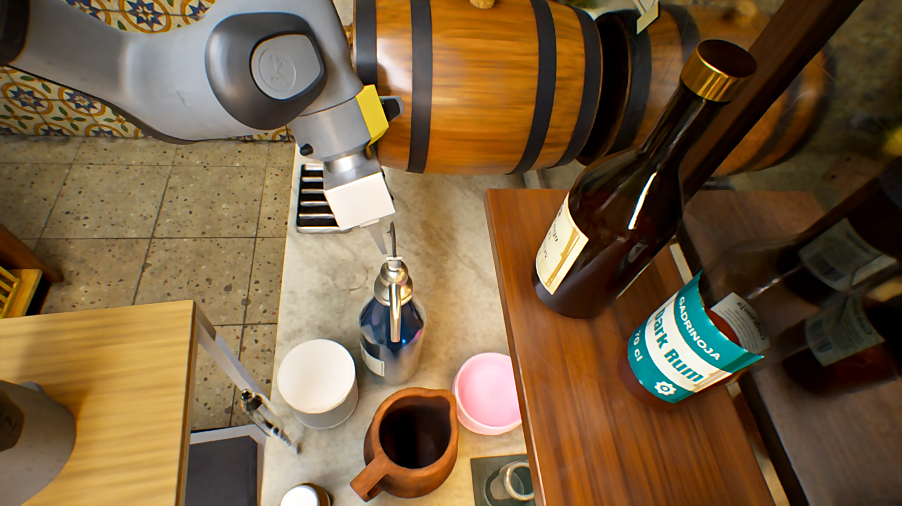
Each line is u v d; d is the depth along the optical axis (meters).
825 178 0.357
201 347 1.661
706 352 0.321
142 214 1.922
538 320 0.454
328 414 0.644
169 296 1.748
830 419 0.357
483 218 0.976
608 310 0.470
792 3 0.367
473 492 0.696
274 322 1.745
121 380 0.677
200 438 1.365
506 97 0.630
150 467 0.623
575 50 0.643
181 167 2.075
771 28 0.386
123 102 0.401
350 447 0.708
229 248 1.888
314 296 0.834
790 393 0.391
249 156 2.157
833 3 0.339
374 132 0.492
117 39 0.388
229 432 1.383
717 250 0.472
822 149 0.359
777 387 0.403
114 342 0.705
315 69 0.405
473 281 0.891
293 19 0.389
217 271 1.827
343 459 0.698
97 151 2.064
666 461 0.397
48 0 0.343
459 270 0.901
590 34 0.656
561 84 0.643
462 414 0.702
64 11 0.352
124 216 1.906
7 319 0.703
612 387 0.427
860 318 0.333
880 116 0.318
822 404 0.363
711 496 0.386
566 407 0.412
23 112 1.964
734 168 0.447
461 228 0.955
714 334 0.308
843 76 0.342
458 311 0.854
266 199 2.039
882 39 0.316
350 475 0.687
